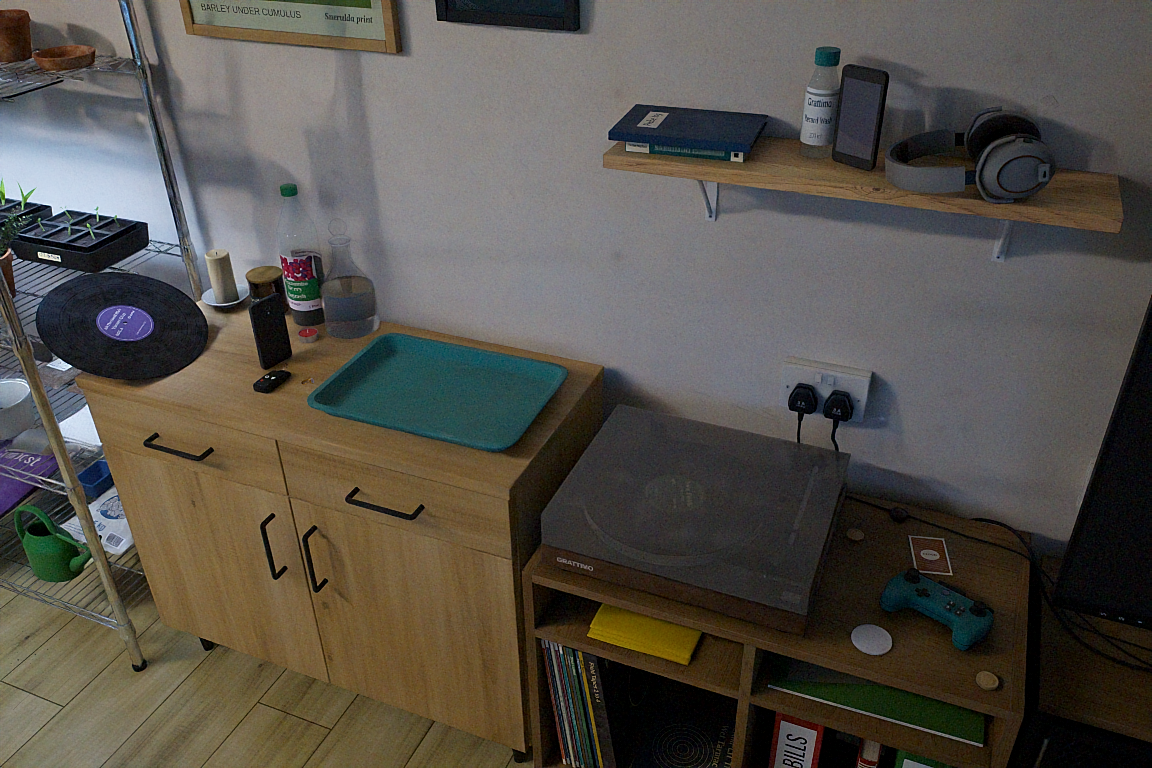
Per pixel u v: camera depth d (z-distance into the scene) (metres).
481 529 1.580
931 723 1.430
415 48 1.661
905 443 1.675
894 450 1.690
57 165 2.155
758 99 1.477
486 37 1.600
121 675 2.172
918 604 1.443
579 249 1.735
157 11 1.835
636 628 1.589
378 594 1.779
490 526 1.568
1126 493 1.322
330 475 1.661
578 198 1.684
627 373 1.831
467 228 1.807
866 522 1.638
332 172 1.865
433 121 1.720
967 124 1.379
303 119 1.829
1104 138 1.320
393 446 1.603
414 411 1.684
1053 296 1.452
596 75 1.559
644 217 1.652
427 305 1.939
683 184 1.594
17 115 2.124
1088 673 1.433
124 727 2.052
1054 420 1.549
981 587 1.503
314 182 1.894
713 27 1.449
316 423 1.664
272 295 1.778
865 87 1.311
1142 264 1.382
